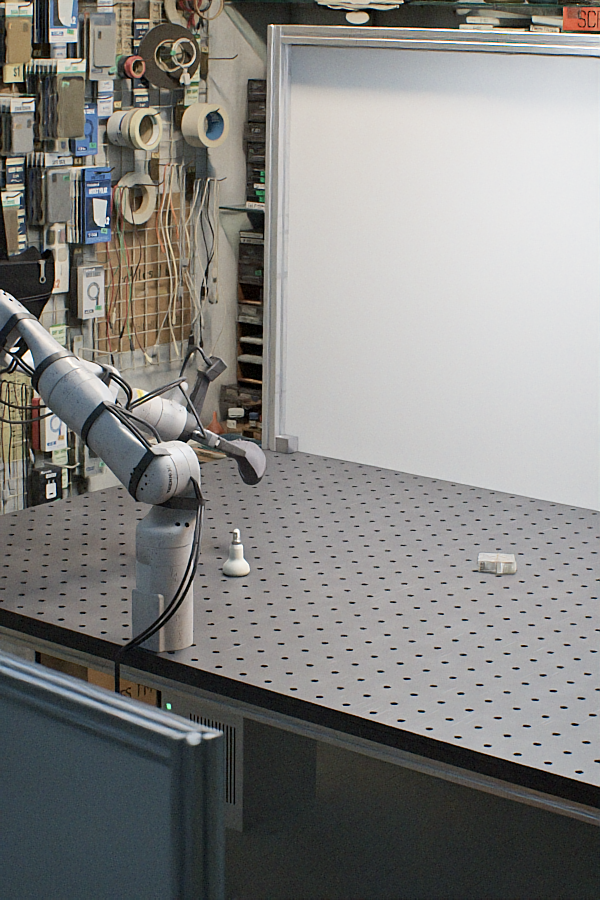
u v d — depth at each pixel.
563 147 3.933
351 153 4.274
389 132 4.200
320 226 4.363
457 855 3.883
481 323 4.133
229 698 3.023
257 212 5.119
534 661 3.108
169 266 4.980
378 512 3.988
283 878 3.766
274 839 3.946
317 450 4.478
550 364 4.041
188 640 3.137
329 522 3.905
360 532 3.836
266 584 3.484
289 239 4.426
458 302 4.161
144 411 3.536
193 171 5.104
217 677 3.016
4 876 1.262
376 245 4.274
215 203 5.054
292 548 3.716
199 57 4.932
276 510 3.989
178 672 3.070
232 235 5.293
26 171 4.694
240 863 3.830
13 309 3.216
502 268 4.076
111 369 3.479
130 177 4.894
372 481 4.244
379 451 4.364
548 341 4.035
